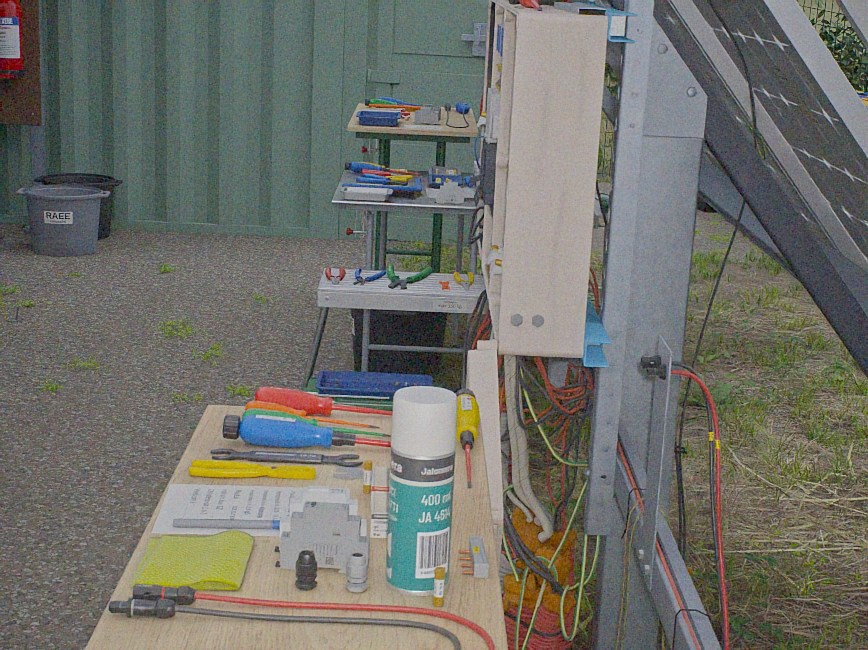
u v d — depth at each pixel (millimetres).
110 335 5586
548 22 2179
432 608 1392
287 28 7463
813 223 3747
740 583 3450
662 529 2143
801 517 3929
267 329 5790
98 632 1312
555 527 3085
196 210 7733
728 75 3206
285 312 6083
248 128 7626
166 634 1314
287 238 7692
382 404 4131
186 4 7445
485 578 1466
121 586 1408
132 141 7616
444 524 1412
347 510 1446
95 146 7645
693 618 1851
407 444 1384
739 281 7159
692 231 2676
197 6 7468
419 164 7627
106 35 7485
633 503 2250
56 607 3268
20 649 3067
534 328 2297
